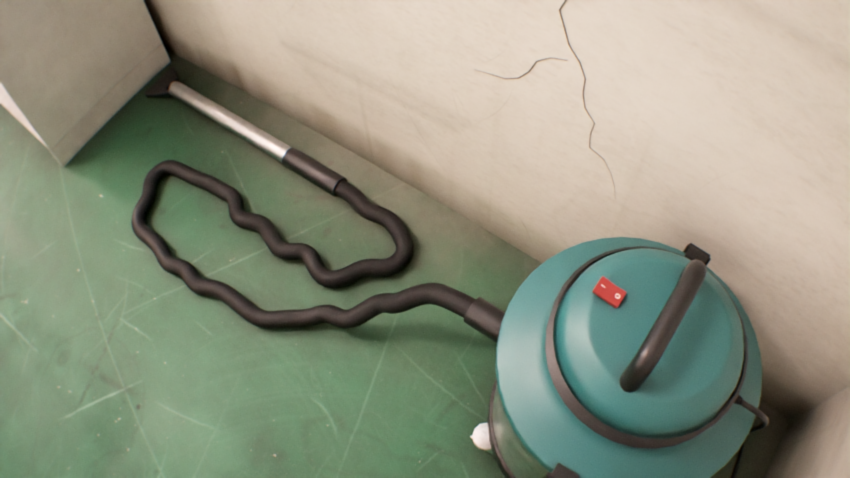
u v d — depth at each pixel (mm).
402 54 903
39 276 1150
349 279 1128
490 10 724
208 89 1354
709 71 603
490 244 1188
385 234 1194
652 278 653
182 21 1235
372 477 1009
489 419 961
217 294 1110
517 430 689
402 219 1208
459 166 1073
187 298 1135
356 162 1262
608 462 659
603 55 680
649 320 634
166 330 1107
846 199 609
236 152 1275
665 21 586
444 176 1132
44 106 1119
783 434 1040
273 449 1023
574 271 750
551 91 784
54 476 978
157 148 1283
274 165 1260
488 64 813
